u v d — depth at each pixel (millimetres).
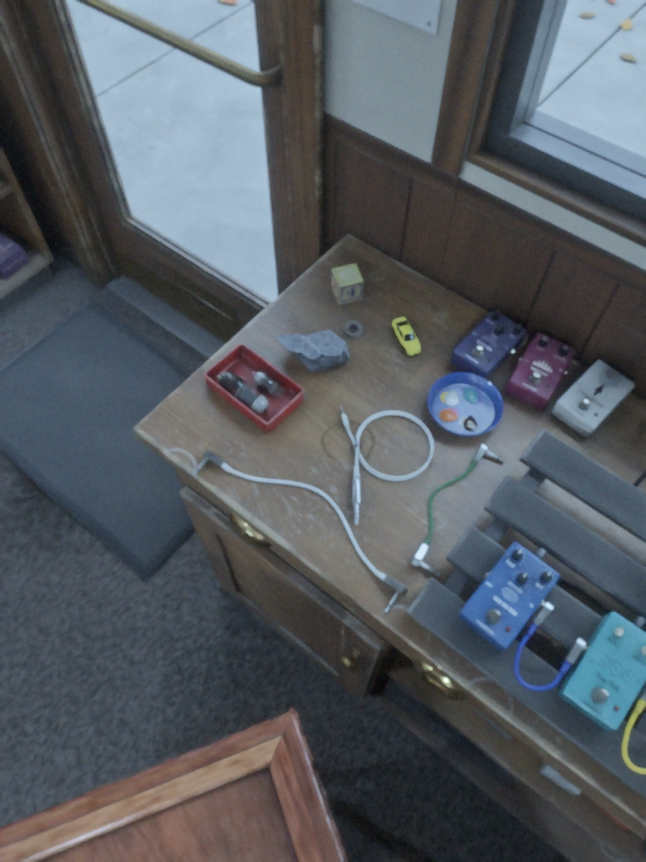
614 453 991
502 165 926
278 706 1551
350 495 953
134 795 717
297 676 1586
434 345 1094
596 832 1102
